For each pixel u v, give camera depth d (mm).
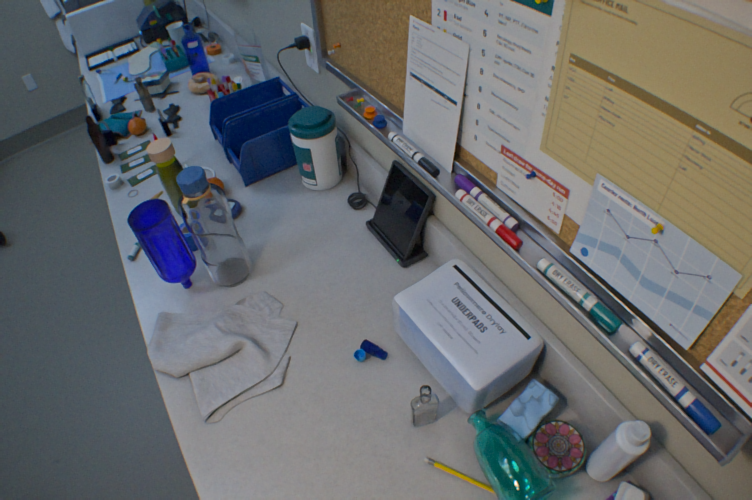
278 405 801
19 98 2826
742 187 357
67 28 2640
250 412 794
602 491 664
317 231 1075
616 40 404
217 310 939
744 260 382
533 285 745
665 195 435
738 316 413
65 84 2956
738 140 342
